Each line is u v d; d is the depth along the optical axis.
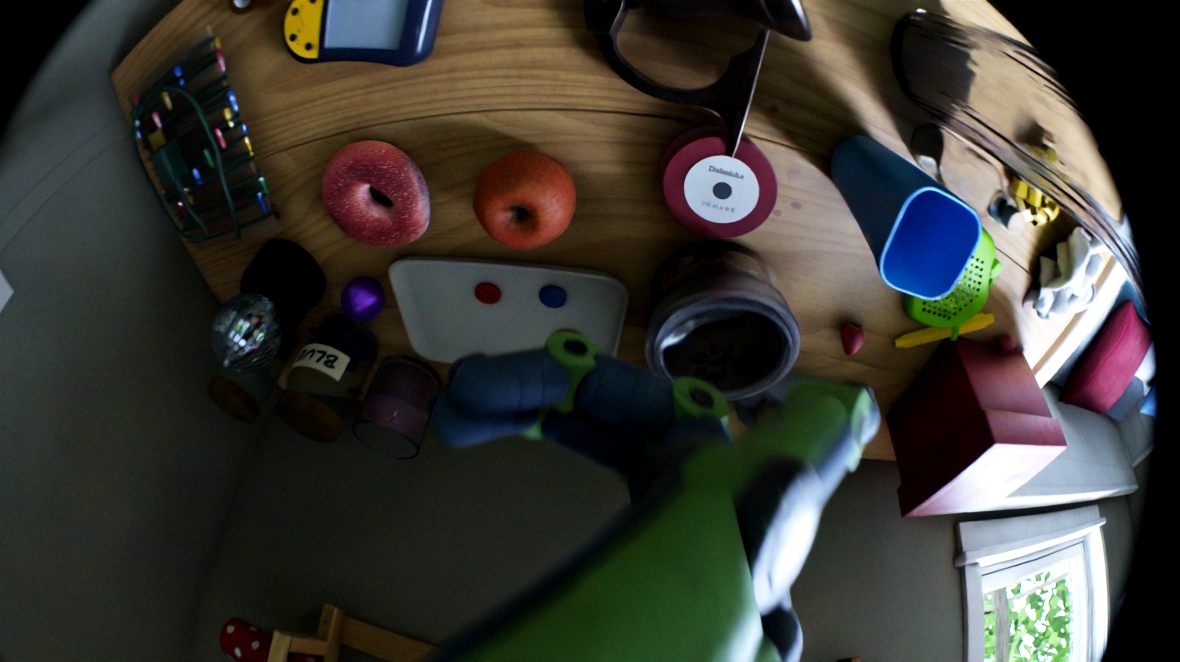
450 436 0.095
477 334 0.383
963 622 0.281
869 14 0.081
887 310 0.255
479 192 0.212
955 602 0.305
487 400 0.084
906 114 0.123
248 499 0.463
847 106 0.141
